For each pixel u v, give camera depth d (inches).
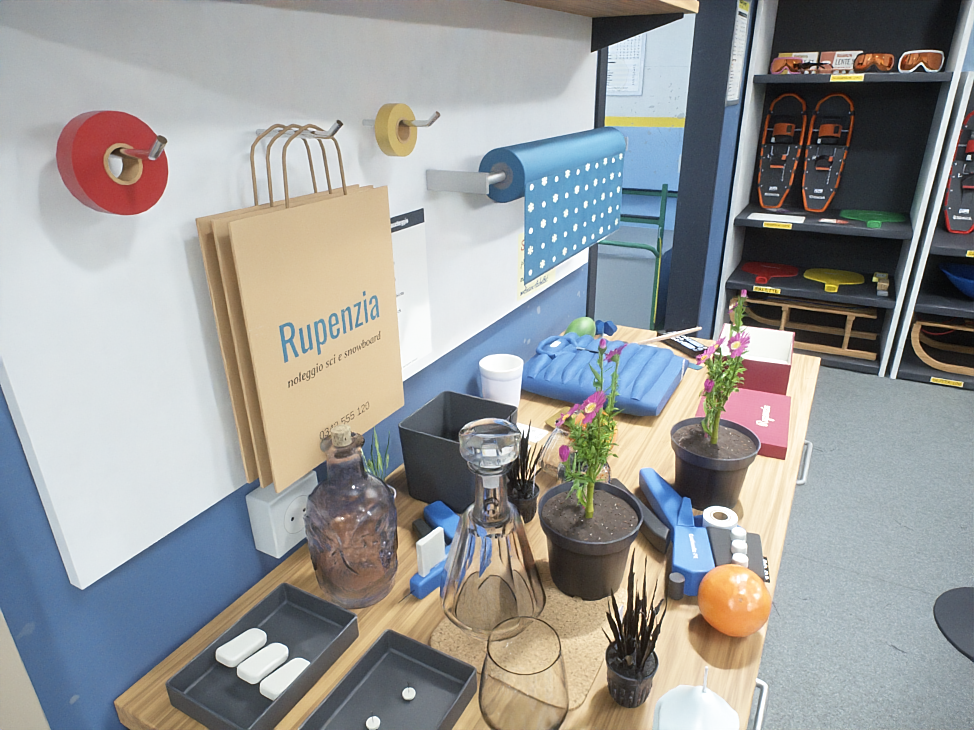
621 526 31.13
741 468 36.62
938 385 133.81
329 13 29.91
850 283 143.00
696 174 122.14
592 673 27.96
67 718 25.62
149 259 24.31
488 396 49.18
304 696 27.29
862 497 98.86
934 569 84.34
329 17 29.96
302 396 28.61
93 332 22.95
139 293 24.21
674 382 51.36
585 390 49.35
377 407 33.73
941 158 126.80
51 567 23.96
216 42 25.12
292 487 32.29
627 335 64.82
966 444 112.50
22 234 20.40
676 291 132.08
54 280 21.49
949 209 135.39
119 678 27.39
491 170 40.39
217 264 25.50
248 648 28.57
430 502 39.27
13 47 19.29
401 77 35.27
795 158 146.86
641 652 25.30
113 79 21.98
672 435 39.54
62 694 25.25
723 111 116.81
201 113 25.11
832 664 71.00
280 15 27.53
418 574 32.45
